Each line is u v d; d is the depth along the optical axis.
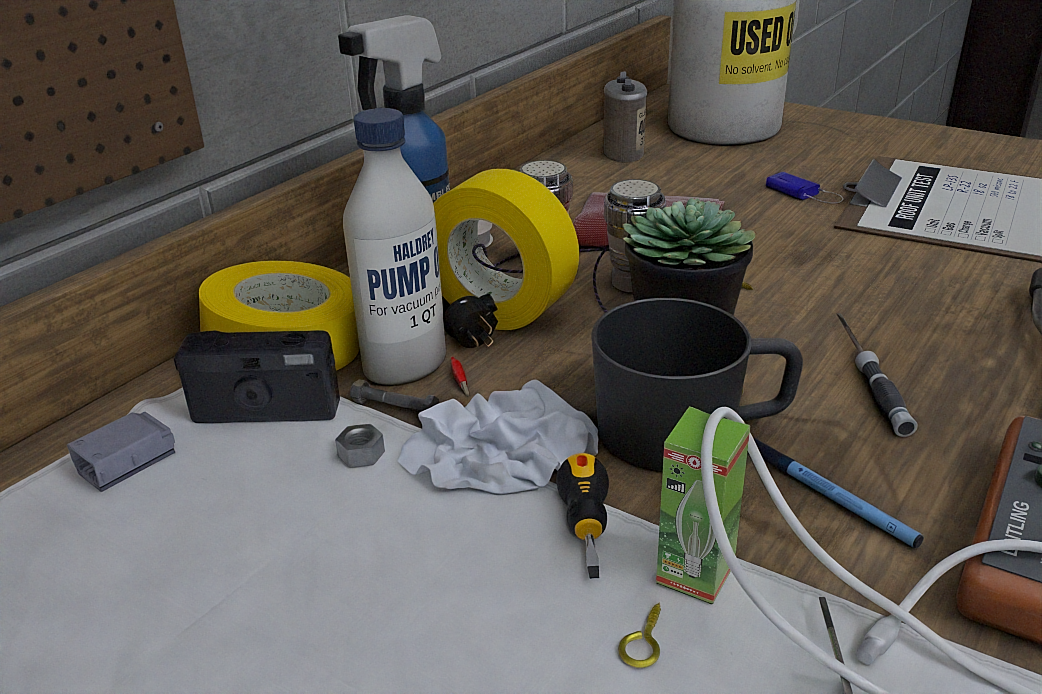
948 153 1.205
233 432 0.746
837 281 0.929
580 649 0.556
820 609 0.576
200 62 0.833
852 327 0.855
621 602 0.585
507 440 0.709
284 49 0.905
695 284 0.769
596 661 0.548
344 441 0.704
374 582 0.606
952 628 0.563
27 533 0.655
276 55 0.899
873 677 0.534
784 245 0.999
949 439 0.714
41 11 0.683
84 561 0.630
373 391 0.767
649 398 0.654
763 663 0.544
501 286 0.880
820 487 0.661
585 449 0.704
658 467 0.687
